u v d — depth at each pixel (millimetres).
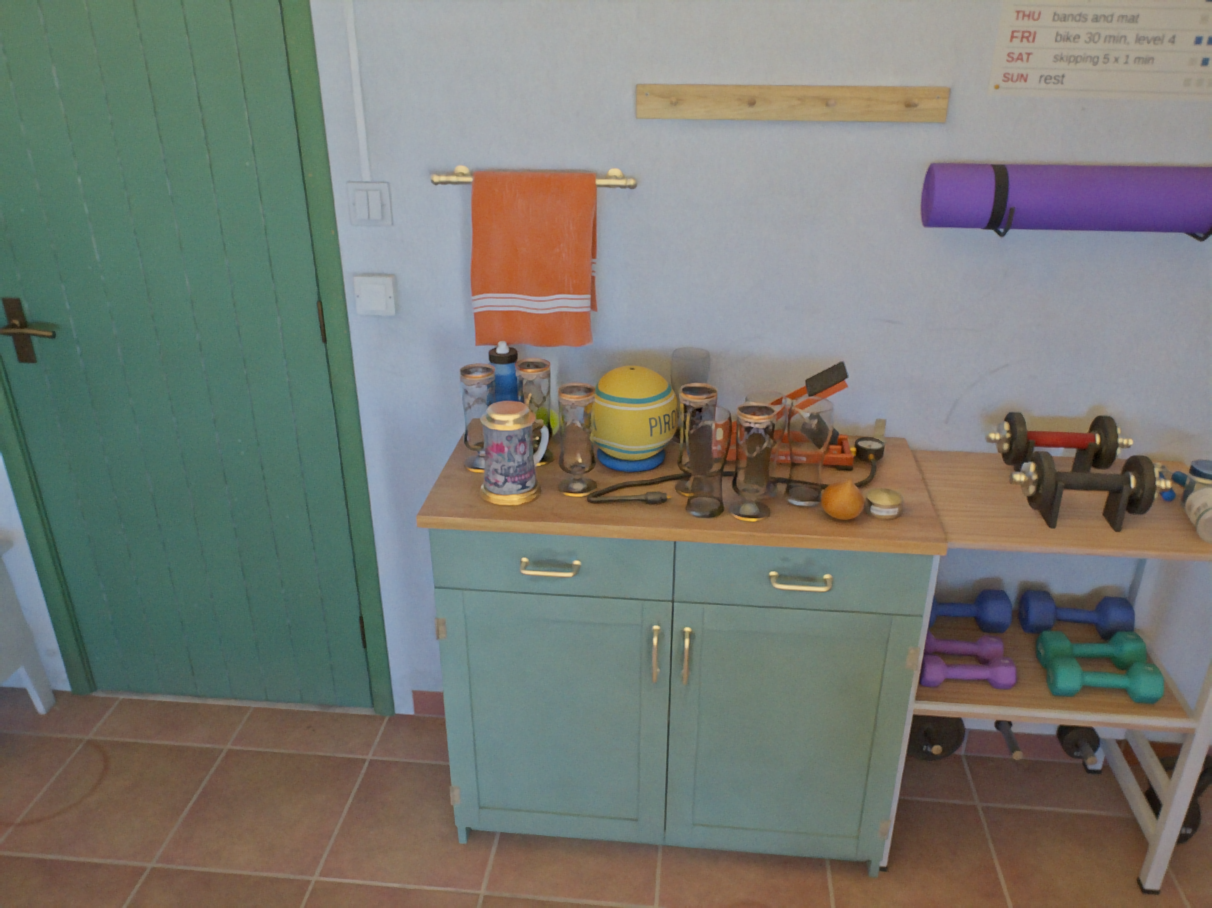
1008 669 1941
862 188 1862
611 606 1827
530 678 1929
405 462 2222
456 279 2021
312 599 2419
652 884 2068
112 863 2119
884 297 1948
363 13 1817
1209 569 2134
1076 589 2188
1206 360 1938
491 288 1953
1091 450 1902
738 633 1833
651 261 1964
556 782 2041
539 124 1871
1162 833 1979
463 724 1989
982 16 1716
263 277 2065
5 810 2253
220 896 2042
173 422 2240
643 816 2048
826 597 1771
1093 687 1971
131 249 2068
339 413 2171
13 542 2433
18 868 2107
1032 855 2138
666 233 1936
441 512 1777
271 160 1955
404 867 2107
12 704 2581
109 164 1993
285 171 1962
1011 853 2143
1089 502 1868
